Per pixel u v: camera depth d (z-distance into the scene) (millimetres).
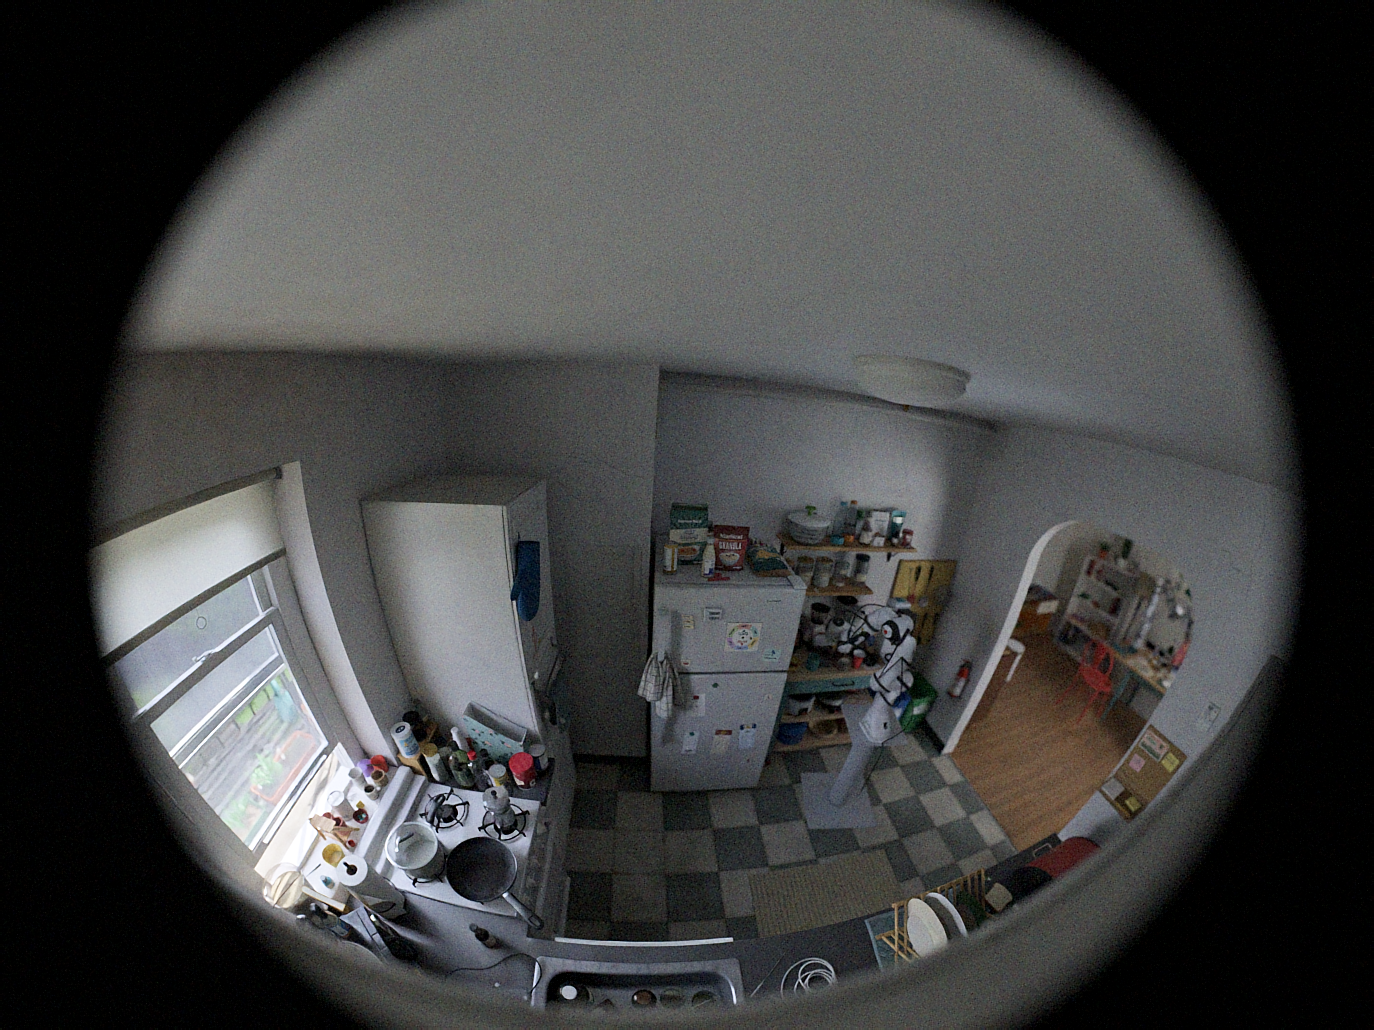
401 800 1065
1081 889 153
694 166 196
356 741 1116
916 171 158
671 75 109
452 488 1326
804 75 101
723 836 1965
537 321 741
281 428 703
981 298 331
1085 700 2837
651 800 2196
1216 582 764
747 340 895
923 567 2657
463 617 1272
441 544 1180
